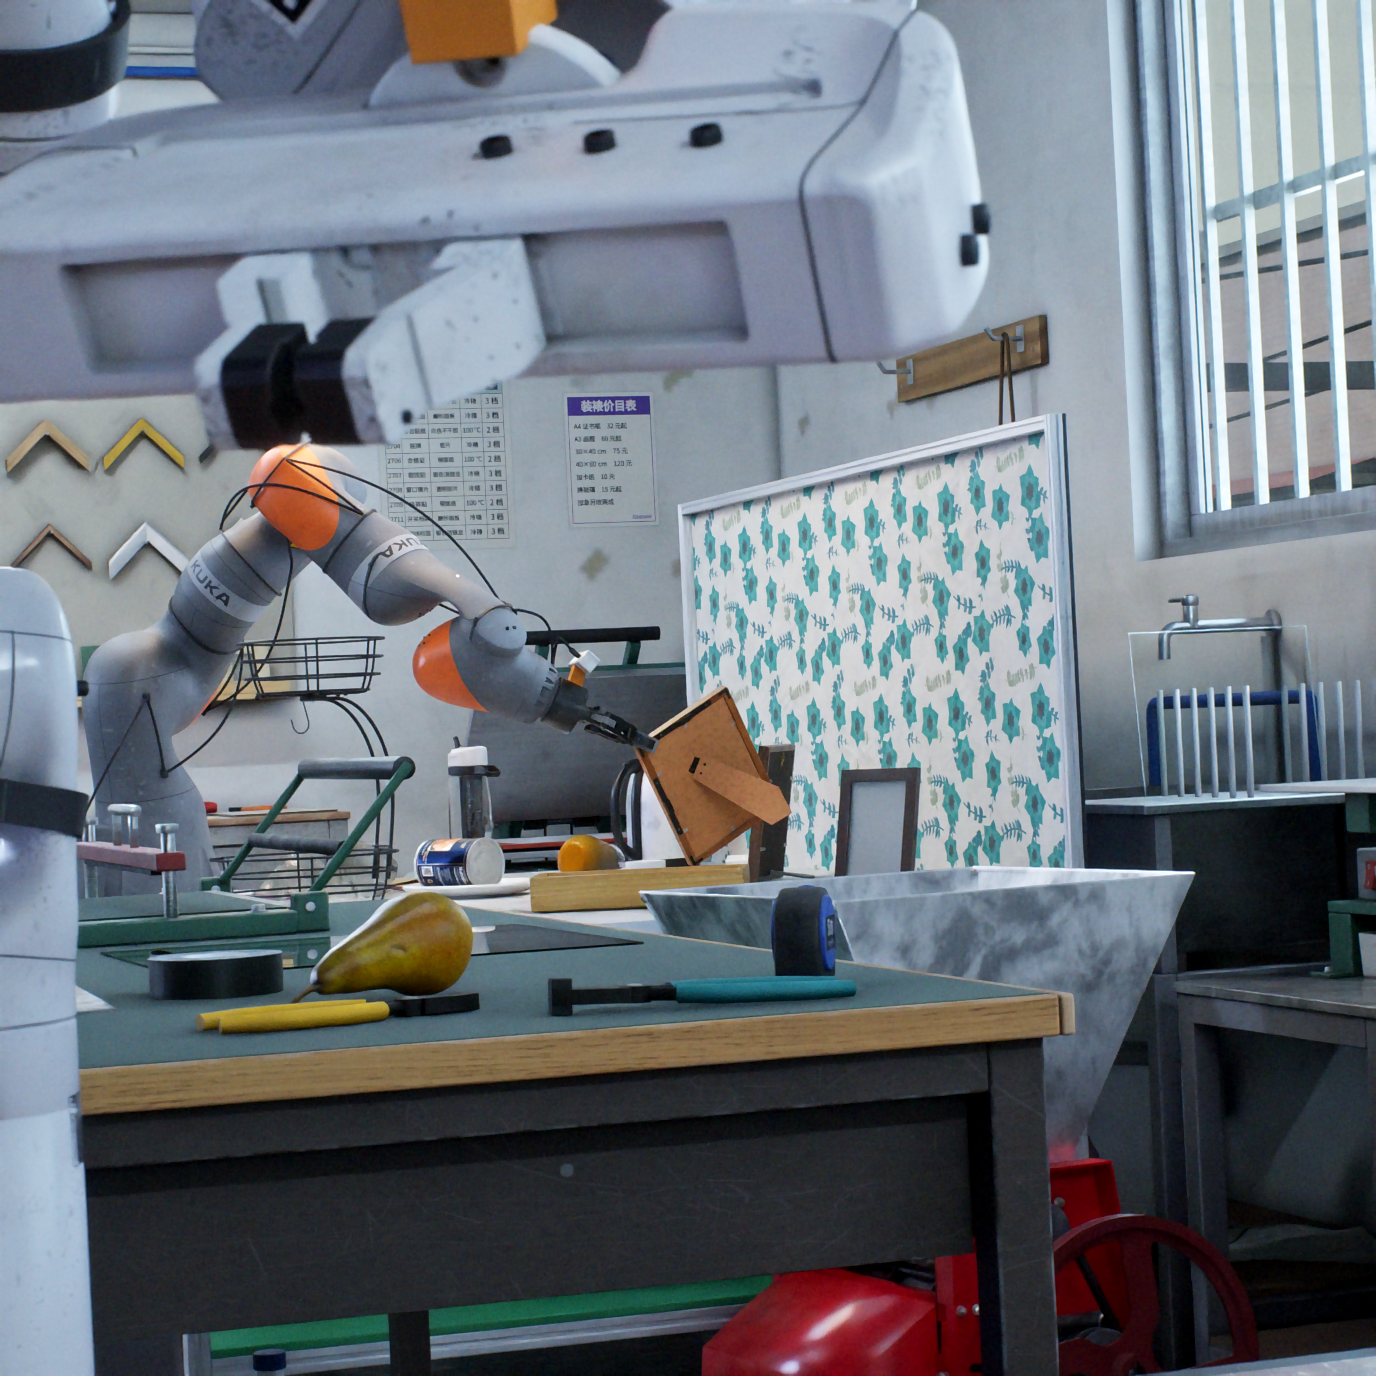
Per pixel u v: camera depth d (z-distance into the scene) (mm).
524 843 6918
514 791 7229
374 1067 2055
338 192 615
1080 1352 3917
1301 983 4505
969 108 6591
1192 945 5139
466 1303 2127
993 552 5012
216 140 669
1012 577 4950
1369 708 5229
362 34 691
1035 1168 2207
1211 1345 4591
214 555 5160
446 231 602
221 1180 2080
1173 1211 4749
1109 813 4854
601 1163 2157
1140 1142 6065
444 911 2410
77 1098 1179
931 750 5275
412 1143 2119
